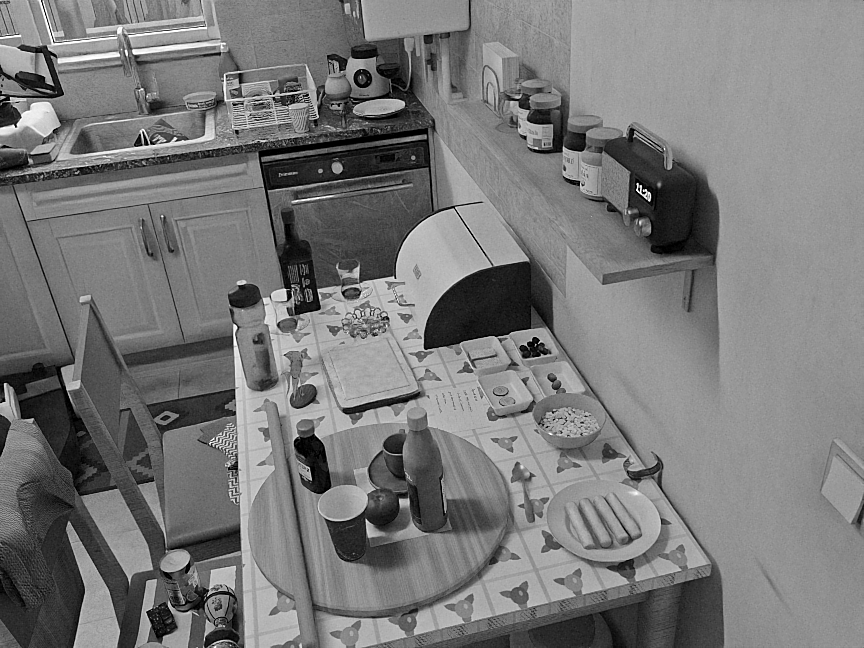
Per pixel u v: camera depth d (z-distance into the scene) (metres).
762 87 0.978
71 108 3.165
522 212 2.037
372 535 1.370
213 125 2.969
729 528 1.255
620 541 1.330
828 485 0.958
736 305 1.122
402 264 2.112
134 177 2.782
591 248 1.193
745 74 1.008
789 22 0.909
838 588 1.004
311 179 2.908
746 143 1.031
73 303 2.949
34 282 2.878
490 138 1.646
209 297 3.062
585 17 1.452
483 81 1.842
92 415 1.615
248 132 2.882
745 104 1.019
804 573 1.073
